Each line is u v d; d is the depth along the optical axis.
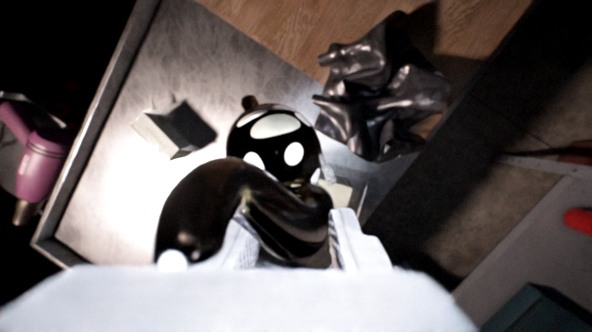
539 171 1.124
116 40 1.296
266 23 0.441
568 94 1.061
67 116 1.406
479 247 1.213
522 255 0.819
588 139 1.078
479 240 1.207
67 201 0.558
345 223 0.094
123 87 0.499
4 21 1.365
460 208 1.196
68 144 0.512
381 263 0.070
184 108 0.488
